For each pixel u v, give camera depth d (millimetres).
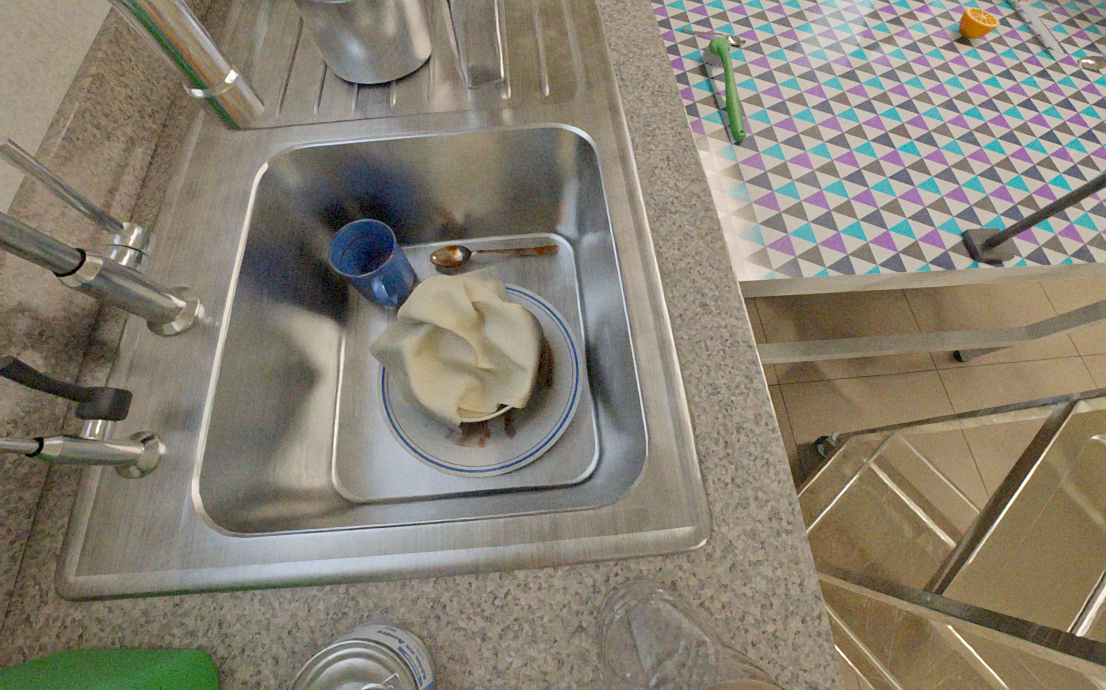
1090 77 714
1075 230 589
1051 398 582
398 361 437
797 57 719
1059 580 472
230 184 370
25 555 263
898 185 615
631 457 327
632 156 379
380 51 390
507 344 427
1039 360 1262
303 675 215
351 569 258
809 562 263
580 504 289
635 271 336
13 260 270
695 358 313
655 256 340
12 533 257
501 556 261
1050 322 1000
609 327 383
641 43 443
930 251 573
